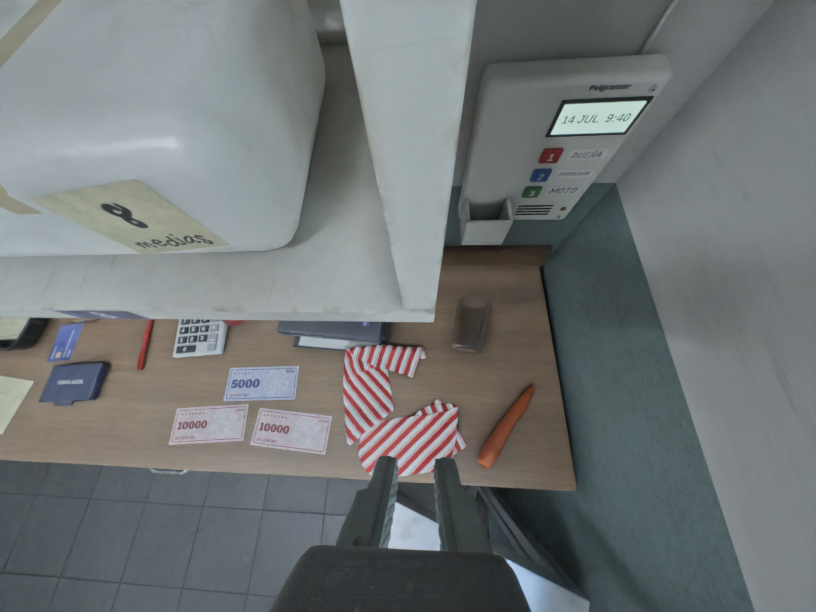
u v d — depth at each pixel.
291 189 0.143
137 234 0.133
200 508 1.238
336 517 1.192
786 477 0.202
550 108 0.257
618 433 0.375
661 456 0.307
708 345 0.258
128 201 0.111
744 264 0.229
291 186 0.143
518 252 0.537
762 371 0.217
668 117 0.297
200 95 0.097
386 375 0.520
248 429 0.503
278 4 0.136
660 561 0.308
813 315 0.189
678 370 0.288
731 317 0.239
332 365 0.536
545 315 0.545
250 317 0.161
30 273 0.169
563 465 0.450
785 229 0.204
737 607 0.232
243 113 0.108
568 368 0.505
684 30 0.229
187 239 0.137
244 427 0.504
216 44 0.107
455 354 0.529
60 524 1.251
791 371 0.200
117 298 0.158
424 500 1.194
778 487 0.206
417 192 0.063
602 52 0.245
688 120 0.279
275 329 0.572
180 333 0.561
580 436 0.465
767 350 0.214
